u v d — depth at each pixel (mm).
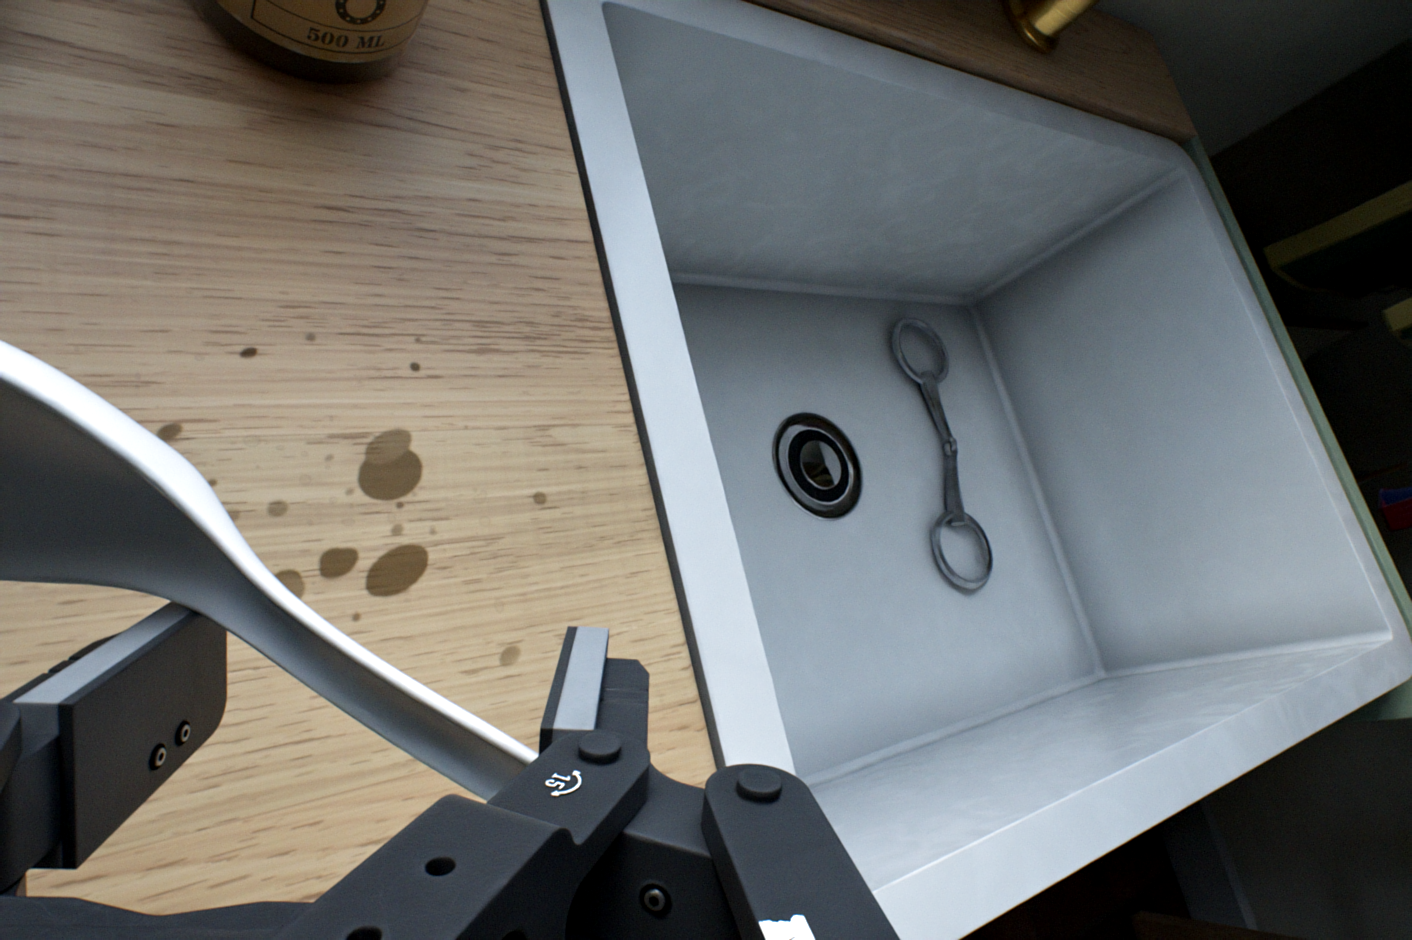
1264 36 833
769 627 614
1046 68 621
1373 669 587
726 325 695
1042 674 753
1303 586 667
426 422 283
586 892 99
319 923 66
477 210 324
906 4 541
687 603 314
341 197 295
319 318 276
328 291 281
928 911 322
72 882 198
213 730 141
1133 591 772
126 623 220
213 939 71
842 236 692
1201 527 724
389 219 302
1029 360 846
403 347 288
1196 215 719
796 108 520
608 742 102
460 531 276
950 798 439
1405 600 655
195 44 286
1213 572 718
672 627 306
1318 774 1575
